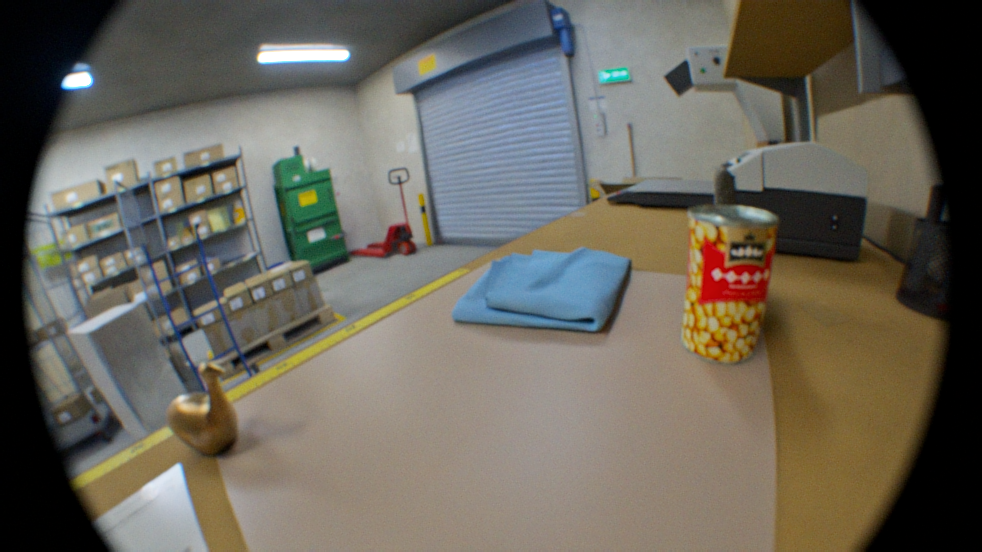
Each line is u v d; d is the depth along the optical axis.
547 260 0.453
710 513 0.100
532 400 0.214
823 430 0.109
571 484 0.143
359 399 0.236
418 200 4.620
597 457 0.156
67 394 1.464
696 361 0.211
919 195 0.201
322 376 0.271
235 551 0.097
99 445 0.968
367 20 2.606
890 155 0.259
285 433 0.196
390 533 0.123
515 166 3.594
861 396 0.112
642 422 0.172
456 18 3.046
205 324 1.794
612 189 1.358
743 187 0.373
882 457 0.073
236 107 3.277
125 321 0.933
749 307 0.177
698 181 0.877
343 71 3.968
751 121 0.982
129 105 1.829
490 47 2.806
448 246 4.615
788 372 0.165
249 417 0.212
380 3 2.314
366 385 0.254
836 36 0.270
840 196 0.268
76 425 0.921
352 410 0.223
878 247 0.297
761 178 0.348
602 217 0.755
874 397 0.106
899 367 0.111
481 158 3.822
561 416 0.194
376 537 0.120
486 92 3.405
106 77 1.242
